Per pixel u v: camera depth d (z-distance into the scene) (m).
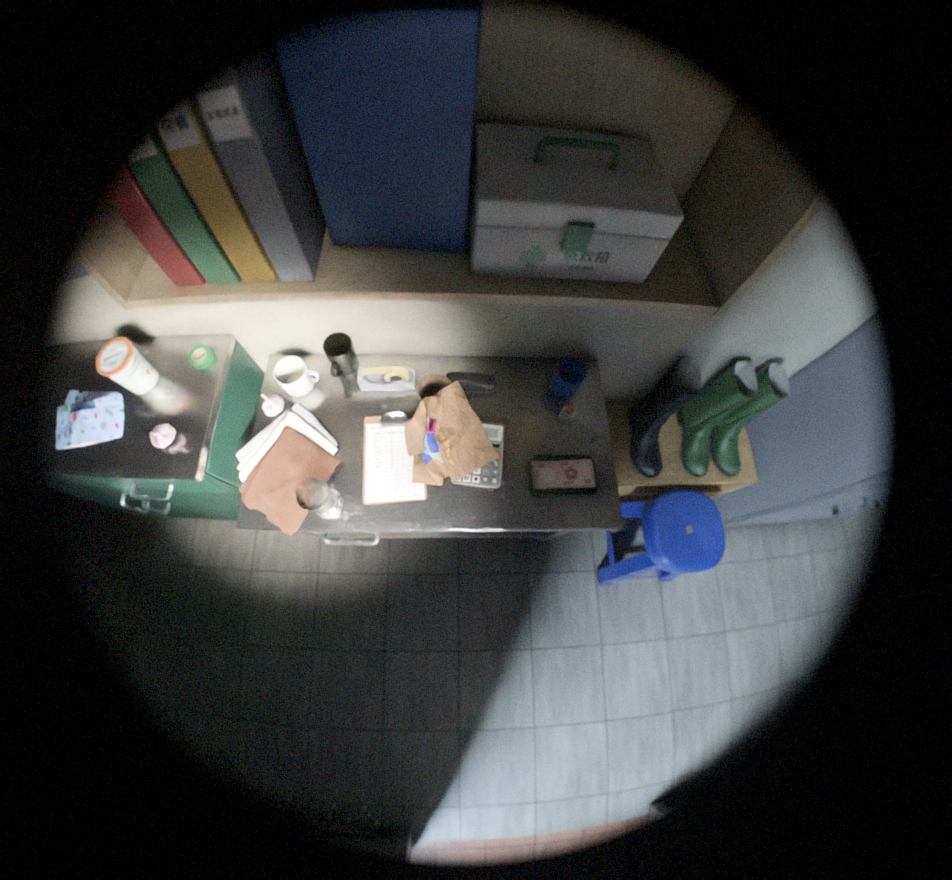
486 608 1.536
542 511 0.943
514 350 1.081
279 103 0.355
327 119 0.369
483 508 0.939
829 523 1.717
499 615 1.528
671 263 0.561
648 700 1.420
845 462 0.974
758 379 1.111
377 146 0.398
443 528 0.917
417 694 1.406
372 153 0.407
